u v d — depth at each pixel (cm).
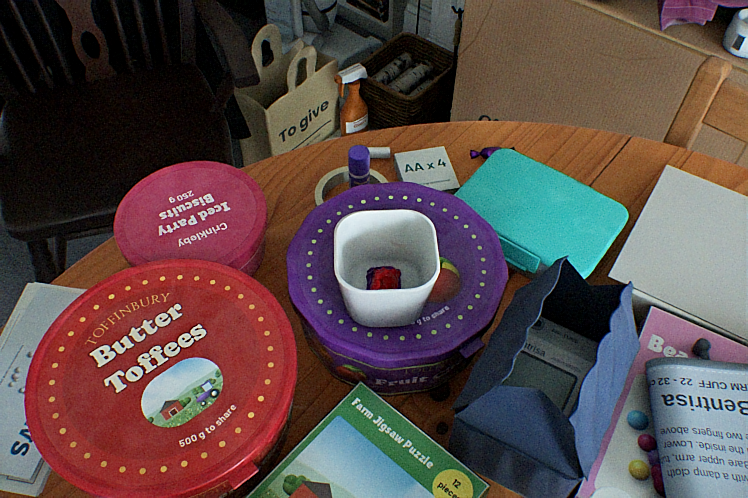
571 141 91.8
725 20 111.9
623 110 123.6
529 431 54.5
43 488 63.7
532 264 74.0
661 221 76.8
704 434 58.9
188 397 58.7
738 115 90.5
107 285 65.5
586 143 91.6
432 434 67.1
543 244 73.7
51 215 124.2
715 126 93.3
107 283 65.6
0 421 66.9
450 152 90.4
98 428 56.9
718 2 102.5
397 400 69.2
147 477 54.5
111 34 150.8
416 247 64.5
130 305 64.2
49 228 123.6
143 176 130.4
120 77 147.5
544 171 80.2
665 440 59.1
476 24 132.0
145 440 56.4
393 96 182.5
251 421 57.4
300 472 58.9
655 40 111.4
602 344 54.5
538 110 135.9
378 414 62.1
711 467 57.2
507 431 56.2
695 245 74.8
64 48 143.8
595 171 88.5
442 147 88.0
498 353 58.2
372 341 62.4
